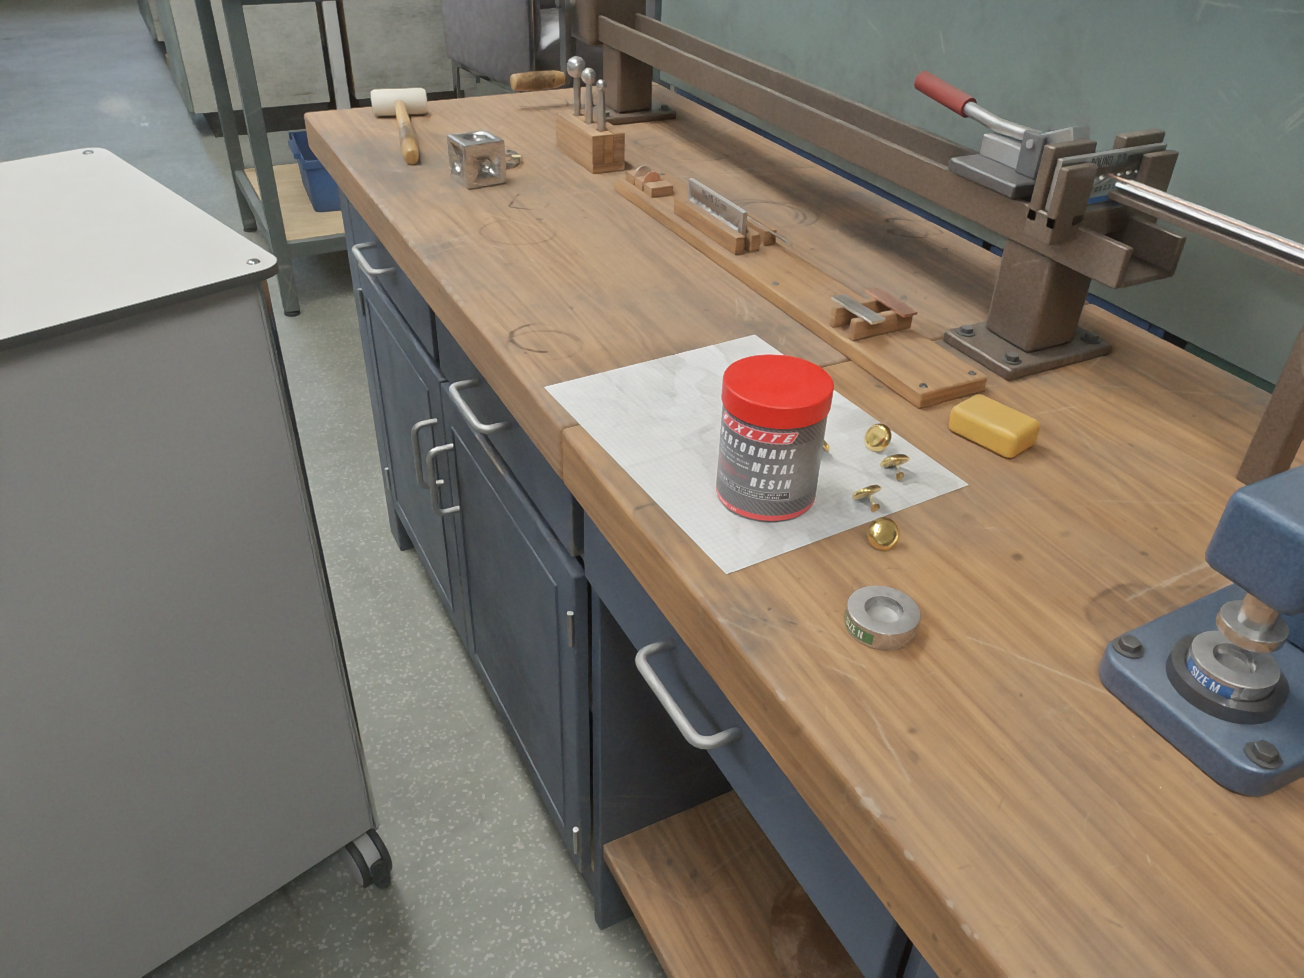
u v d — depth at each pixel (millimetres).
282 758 1150
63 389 804
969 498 742
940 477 762
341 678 1158
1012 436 775
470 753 1537
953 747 548
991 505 736
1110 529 716
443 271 1051
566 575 991
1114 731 561
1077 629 629
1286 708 550
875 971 616
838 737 551
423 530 1646
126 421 851
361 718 1587
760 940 1107
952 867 486
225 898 1185
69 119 4182
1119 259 792
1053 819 511
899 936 594
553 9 3854
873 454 786
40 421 802
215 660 1025
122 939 1101
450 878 1362
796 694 576
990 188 884
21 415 790
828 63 1343
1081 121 1014
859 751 543
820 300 983
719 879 1167
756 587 652
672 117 1554
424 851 1395
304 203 2897
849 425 821
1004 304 918
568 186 1283
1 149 3834
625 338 938
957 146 1000
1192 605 618
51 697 915
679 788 1216
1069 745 552
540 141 1438
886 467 768
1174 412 857
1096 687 588
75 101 4406
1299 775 530
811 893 670
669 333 949
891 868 509
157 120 4211
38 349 778
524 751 1367
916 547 692
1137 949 455
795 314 976
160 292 813
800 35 1382
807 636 616
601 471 756
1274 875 489
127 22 5779
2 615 850
